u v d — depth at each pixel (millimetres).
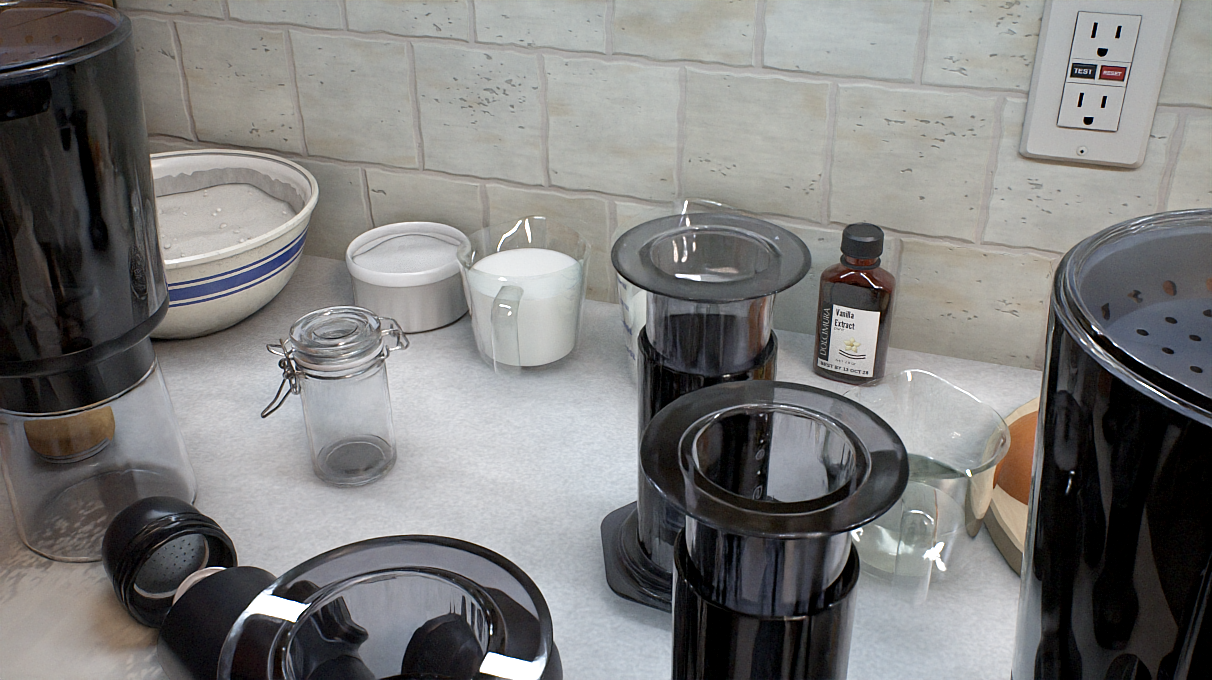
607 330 833
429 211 884
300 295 885
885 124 735
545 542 634
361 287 824
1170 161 688
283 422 737
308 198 835
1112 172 703
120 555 556
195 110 913
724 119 769
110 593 602
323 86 863
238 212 877
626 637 571
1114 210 713
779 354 802
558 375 782
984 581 603
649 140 795
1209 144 677
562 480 681
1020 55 688
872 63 719
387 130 862
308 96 871
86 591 603
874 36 711
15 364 546
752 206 793
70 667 558
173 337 816
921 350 802
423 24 810
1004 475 638
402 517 654
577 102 799
